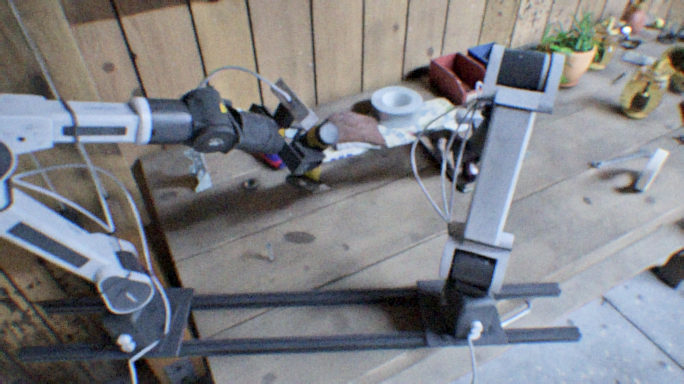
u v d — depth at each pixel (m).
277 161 1.078
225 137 0.614
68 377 1.496
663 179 1.065
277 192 1.038
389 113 1.178
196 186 1.054
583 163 1.109
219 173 1.087
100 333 1.446
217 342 0.749
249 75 1.151
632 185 1.051
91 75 0.974
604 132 1.200
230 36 1.068
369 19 1.220
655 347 1.685
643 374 1.611
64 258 0.584
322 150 0.773
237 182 1.063
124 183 0.982
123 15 0.935
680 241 1.694
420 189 1.044
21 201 0.535
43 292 1.250
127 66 0.998
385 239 0.935
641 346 1.688
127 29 0.954
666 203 1.008
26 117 0.467
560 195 1.028
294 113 0.686
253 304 0.815
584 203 1.009
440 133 1.113
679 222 1.798
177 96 1.095
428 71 1.438
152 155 1.138
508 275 0.869
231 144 0.639
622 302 1.825
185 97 0.612
